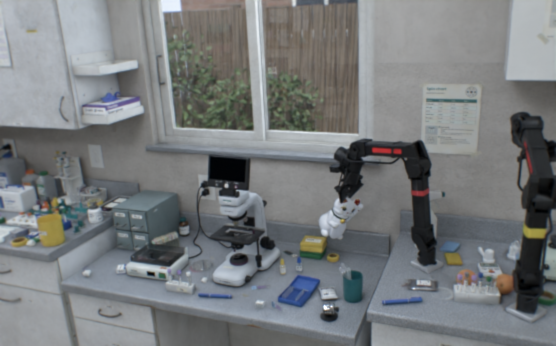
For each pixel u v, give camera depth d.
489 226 2.071
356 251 2.319
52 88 2.261
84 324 2.239
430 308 1.663
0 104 2.402
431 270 1.885
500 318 1.595
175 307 1.981
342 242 2.332
